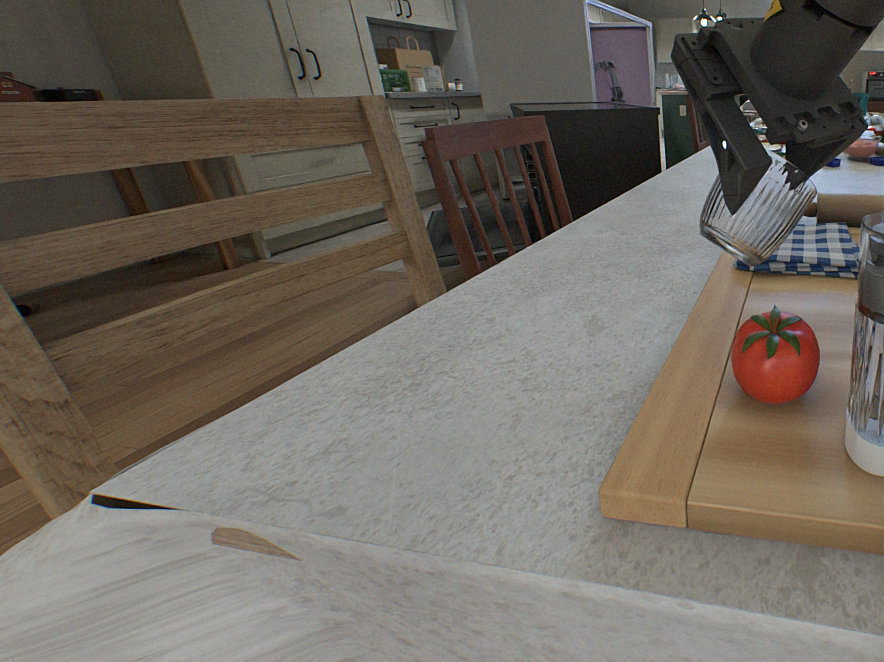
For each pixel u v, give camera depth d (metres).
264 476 0.207
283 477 0.207
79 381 0.400
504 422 0.241
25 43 1.746
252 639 0.202
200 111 0.493
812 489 0.185
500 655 0.192
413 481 0.205
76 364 0.398
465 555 0.173
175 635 0.195
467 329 0.332
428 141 0.808
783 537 0.178
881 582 0.164
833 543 0.175
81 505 0.196
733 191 0.271
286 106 0.566
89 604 0.186
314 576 0.199
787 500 0.180
